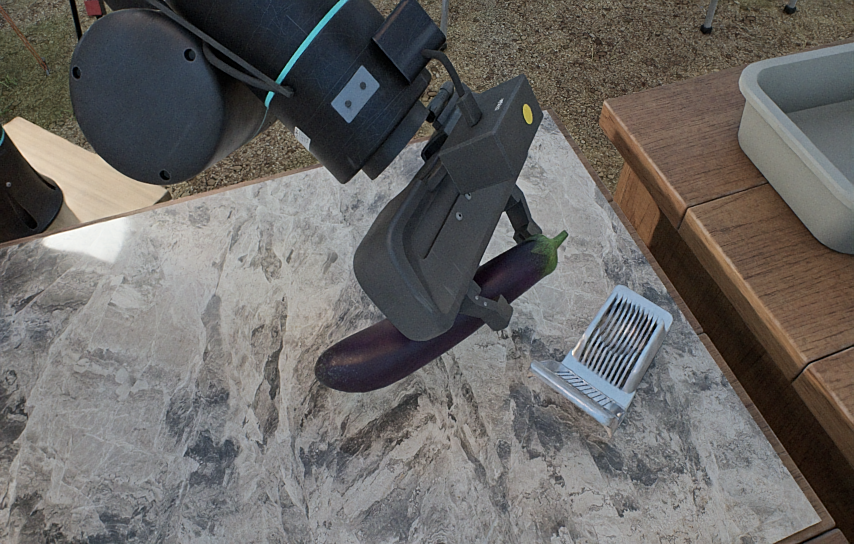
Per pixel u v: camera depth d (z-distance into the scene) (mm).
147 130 356
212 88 352
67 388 478
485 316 418
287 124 378
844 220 530
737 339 617
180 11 350
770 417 595
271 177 632
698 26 2274
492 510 417
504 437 449
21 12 2389
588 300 526
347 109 353
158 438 451
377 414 462
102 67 343
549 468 434
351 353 412
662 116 690
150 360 493
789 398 563
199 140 361
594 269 548
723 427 453
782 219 588
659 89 722
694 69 2100
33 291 538
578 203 600
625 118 688
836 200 530
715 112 693
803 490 426
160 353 497
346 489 426
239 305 527
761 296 531
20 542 406
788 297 530
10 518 416
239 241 573
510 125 345
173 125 356
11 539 407
